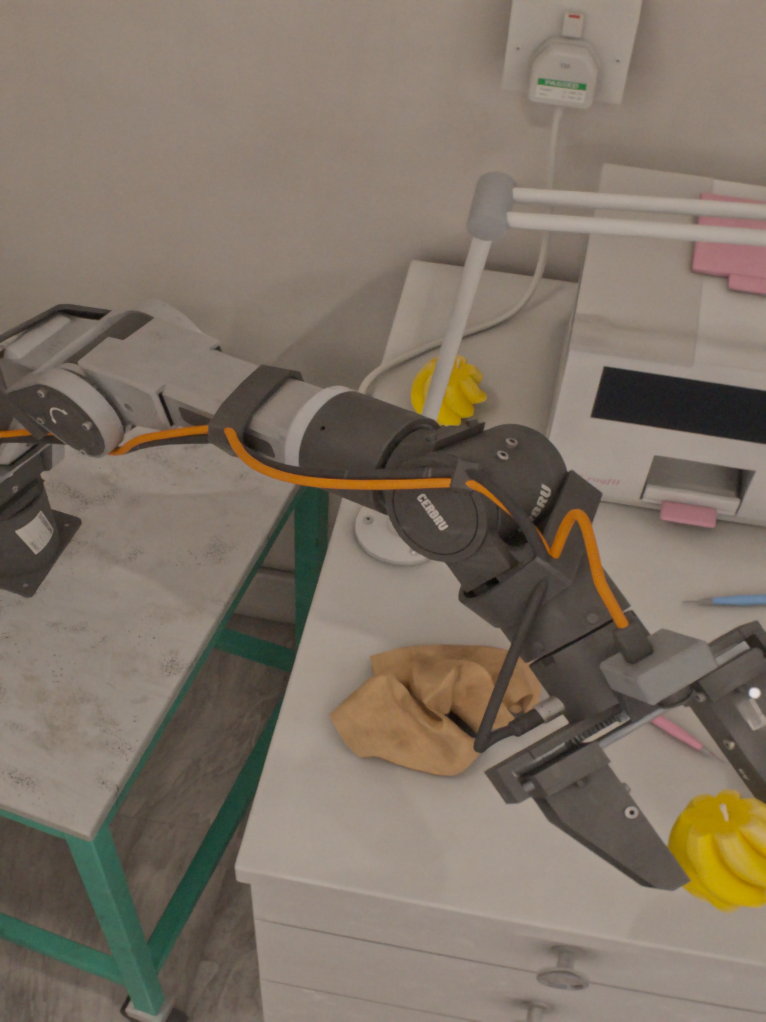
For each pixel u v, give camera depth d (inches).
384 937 44.12
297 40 46.15
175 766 73.17
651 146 46.66
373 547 44.79
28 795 44.22
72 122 51.28
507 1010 48.25
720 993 42.24
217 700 75.30
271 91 48.18
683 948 37.52
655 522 45.43
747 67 43.26
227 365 32.75
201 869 61.76
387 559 44.57
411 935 43.40
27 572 48.63
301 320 57.76
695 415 41.38
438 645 42.65
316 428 30.16
